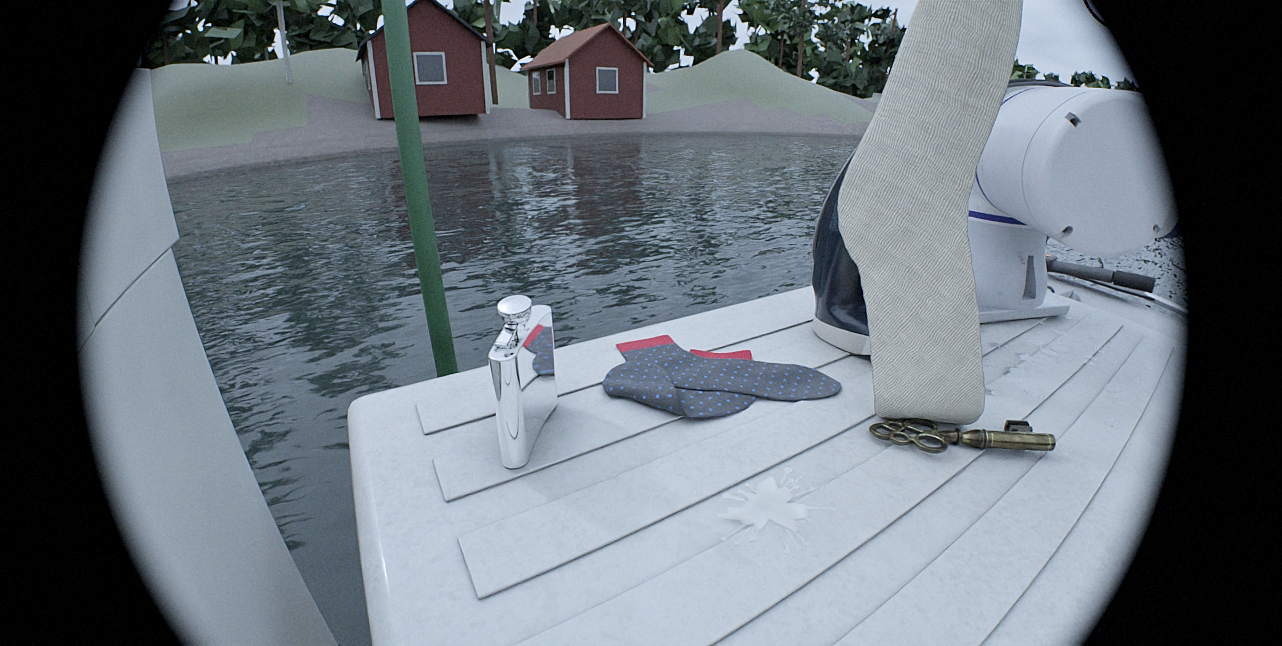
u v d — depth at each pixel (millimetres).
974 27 291
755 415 421
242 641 238
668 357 503
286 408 2115
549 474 352
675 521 312
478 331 2892
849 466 360
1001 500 315
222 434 313
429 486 337
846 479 343
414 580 266
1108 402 421
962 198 332
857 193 375
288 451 1842
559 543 292
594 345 541
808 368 487
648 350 519
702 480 343
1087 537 278
